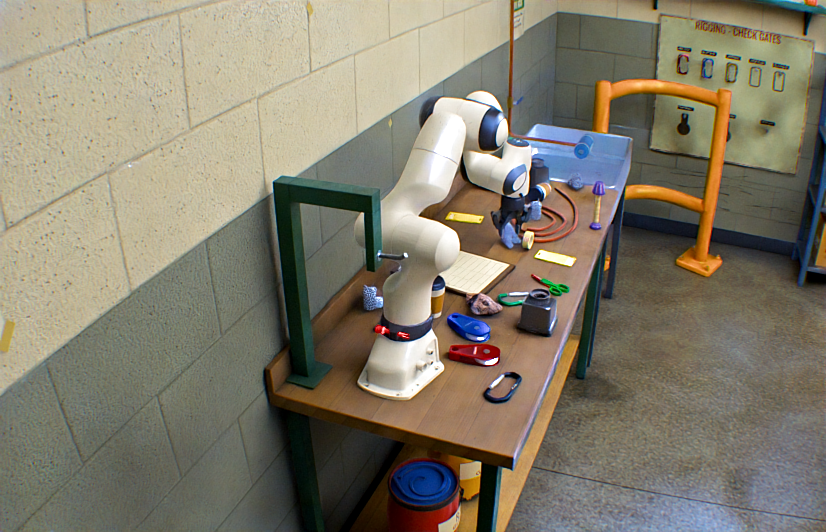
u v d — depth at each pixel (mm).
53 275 979
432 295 1876
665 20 3745
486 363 1730
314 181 1461
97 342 1093
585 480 2535
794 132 3708
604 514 2375
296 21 1482
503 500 2210
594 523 2341
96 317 1086
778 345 3235
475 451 1479
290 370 1701
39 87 881
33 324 951
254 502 1674
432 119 1581
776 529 2208
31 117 880
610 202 2600
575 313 1954
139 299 1181
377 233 1446
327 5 1588
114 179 1072
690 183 4155
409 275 1561
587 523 2343
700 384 3006
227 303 1446
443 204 2553
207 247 1351
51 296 981
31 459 969
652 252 4140
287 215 1491
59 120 933
